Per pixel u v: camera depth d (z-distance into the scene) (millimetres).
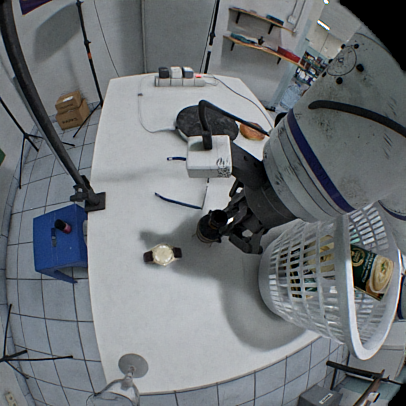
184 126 444
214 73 1310
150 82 594
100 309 331
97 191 415
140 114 512
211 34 615
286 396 742
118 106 529
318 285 154
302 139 79
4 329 767
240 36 777
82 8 393
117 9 517
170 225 394
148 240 382
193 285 356
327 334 146
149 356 304
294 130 84
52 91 1139
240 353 308
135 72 1234
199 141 132
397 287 94
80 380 794
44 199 1202
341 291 105
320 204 90
